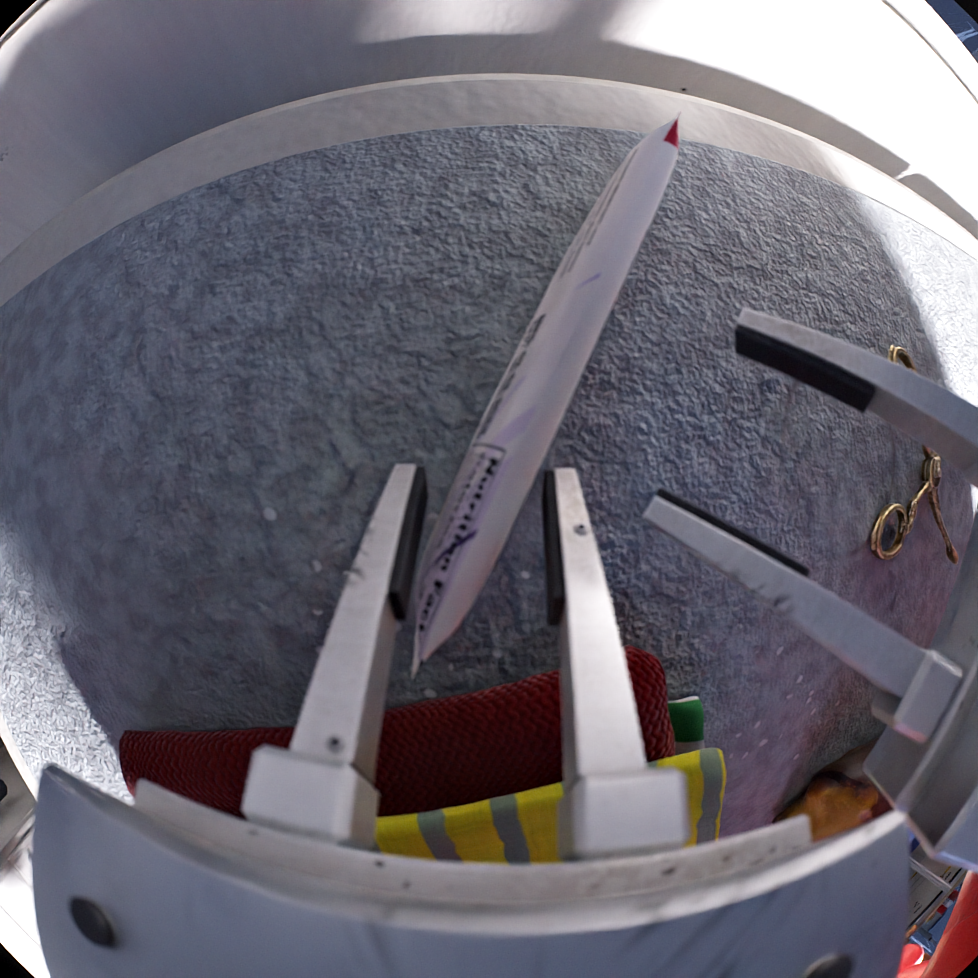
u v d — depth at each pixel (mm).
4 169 80
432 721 111
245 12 101
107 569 111
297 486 120
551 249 126
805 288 140
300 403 119
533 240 125
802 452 141
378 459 122
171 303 110
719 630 140
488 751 110
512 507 85
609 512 132
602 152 126
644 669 116
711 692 141
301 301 117
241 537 118
